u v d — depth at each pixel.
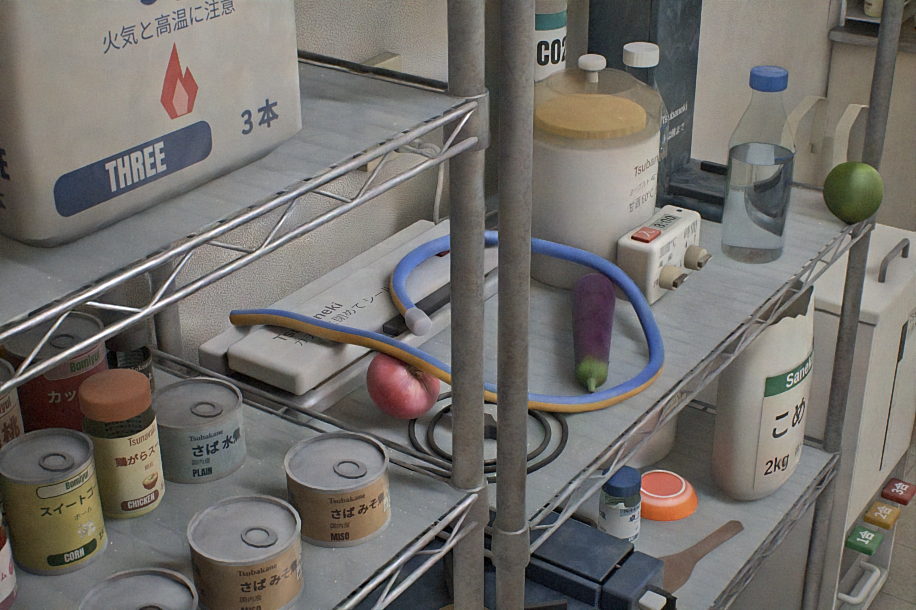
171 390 1.122
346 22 1.492
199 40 0.747
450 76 0.931
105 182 0.719
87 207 0.714
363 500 1.004
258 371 1.307
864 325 1.949
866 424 2.044
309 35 1.447
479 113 0.936
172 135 0.750
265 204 0.778
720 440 1.812
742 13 2.369
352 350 1.336
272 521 0.963
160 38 0.724
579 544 1.618
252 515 0.969
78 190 0.706
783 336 1.734
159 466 1.050
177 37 0.734
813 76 2.741
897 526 2.621
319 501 0.998
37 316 0.660
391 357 1.298
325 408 1.329
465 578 1.119
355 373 1.358
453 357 1.031
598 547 1.612
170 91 0.740
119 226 1.294
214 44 0.757
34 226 0.697
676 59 1.731
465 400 1.041
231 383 1.233
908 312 2.077
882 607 2.415
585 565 1.583
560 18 1.664
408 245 1.521
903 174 2.788
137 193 0.740
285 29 0.800
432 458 1.122
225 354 1.335
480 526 1.094
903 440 2.273
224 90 0.773
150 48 0.720
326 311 1.383
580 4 1.901
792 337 1.742
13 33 0.652
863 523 2.245
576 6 1.893
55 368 1.052
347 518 1.005
